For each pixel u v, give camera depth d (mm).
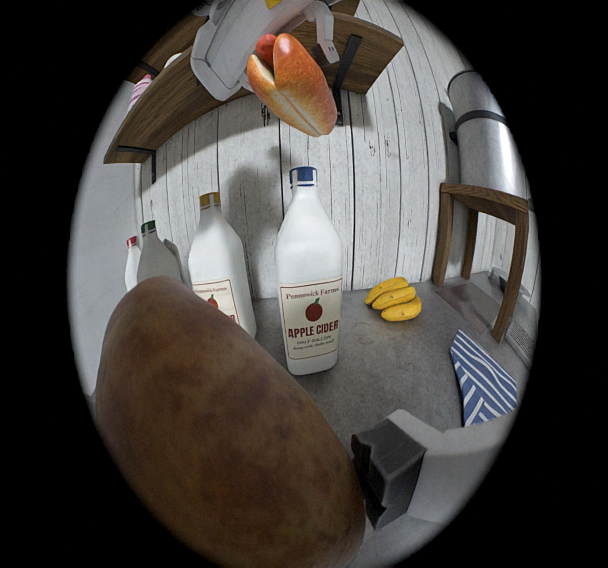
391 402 163
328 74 208
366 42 93
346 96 269
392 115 278
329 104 98
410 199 370
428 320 287
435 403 130
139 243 347
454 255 435
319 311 189
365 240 411
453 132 230
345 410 172
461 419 82
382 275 450
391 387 184
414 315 286
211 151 301
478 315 226
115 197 165
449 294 357
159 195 312
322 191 365
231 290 215
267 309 400
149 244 169
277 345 290
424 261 440
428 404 135
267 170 338
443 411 113
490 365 99
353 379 212
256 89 62
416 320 298
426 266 447
